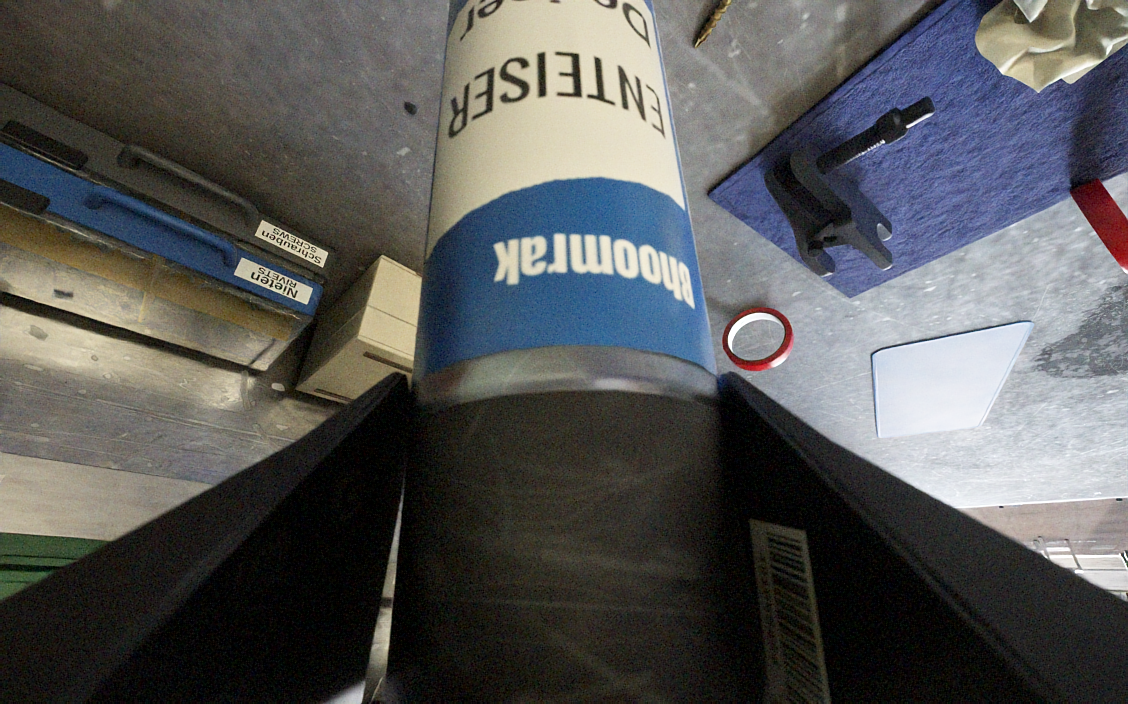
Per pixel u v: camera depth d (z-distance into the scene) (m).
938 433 1.082
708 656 0.056
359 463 0.072
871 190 0.448
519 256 0.073
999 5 0.300
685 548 0.060
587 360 0.066
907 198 0.454
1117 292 0.579
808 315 0.657
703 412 0.073
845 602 0.054
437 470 0.067
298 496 0.057
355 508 0.071
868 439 1.145
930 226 0.487
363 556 0.074
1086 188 0.407
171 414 0.575
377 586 0.079
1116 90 0.352
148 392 0.565
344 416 0.072
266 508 0.052
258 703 0.051
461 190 0.085
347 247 0.566
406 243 0.555
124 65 0.373
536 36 0.093
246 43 0.353
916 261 0.537
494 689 0.052
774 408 0.075
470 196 0.082
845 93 0.363
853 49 0.338
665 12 0.321
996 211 0.464
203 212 0.472
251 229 0.502
